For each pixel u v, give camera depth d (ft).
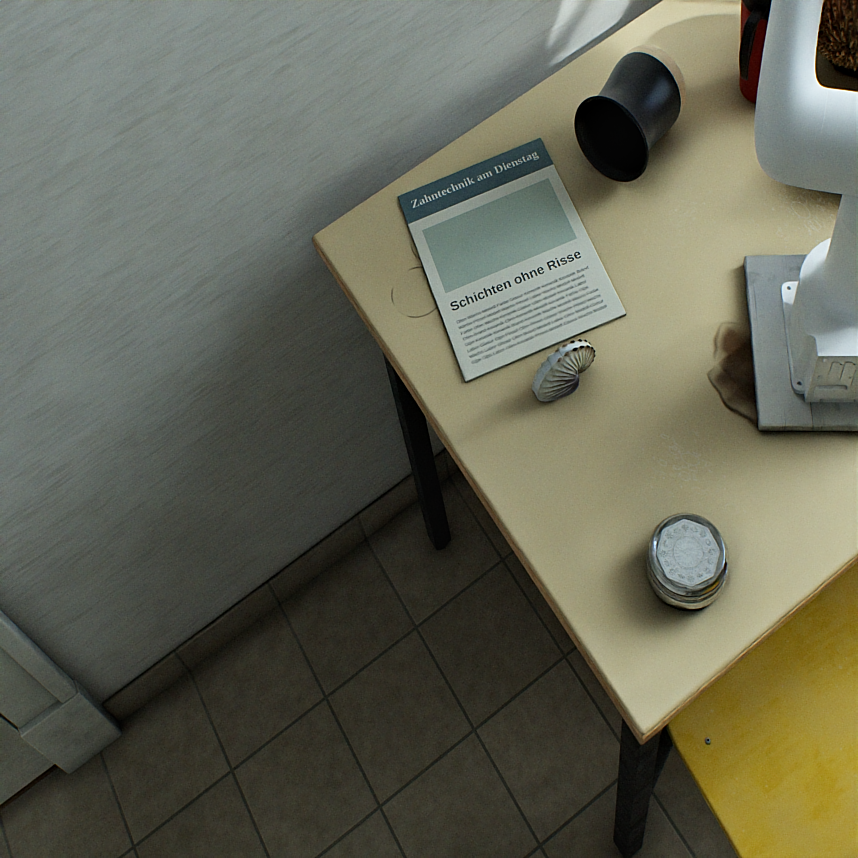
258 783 5.797
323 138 4.279
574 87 4.575
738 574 3.369
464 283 4.117
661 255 4.049
